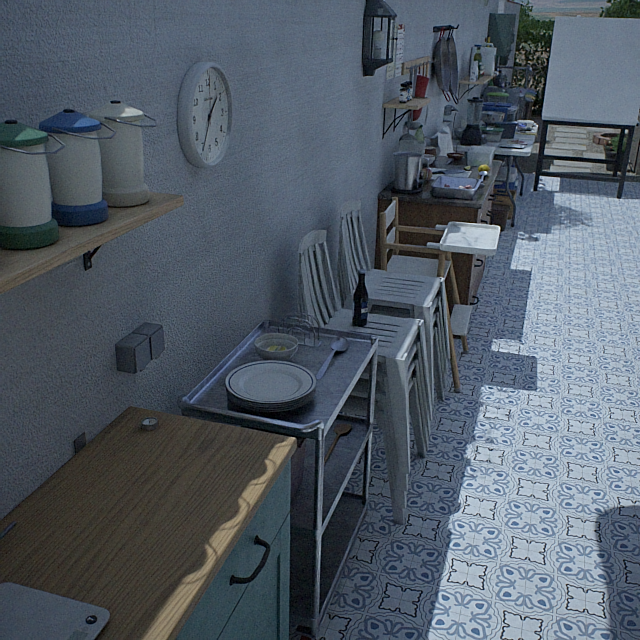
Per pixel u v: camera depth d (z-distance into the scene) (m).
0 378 1.386
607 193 8.301
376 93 3.921
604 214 7.418
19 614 1.195
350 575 2.594
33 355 1.471
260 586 1.660
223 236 2.276
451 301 4.417
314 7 2.786
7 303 1.376
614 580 2.605
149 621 1.212
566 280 5.541
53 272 1.495
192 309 2.138
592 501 3.025
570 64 7.715
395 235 4.071
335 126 3.273
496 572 2.627
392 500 2.841
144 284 1.853
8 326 1.387
